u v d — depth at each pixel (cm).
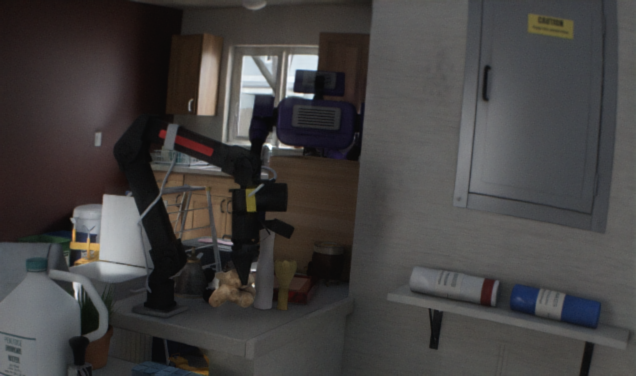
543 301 158.0
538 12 145.5
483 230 169.0
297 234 209.7
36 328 129.5
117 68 571.6
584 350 165.0
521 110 155.4
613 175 150.8
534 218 162.2
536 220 162.5
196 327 153.6
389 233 180.0
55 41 497.8
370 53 168.4
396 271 181.9
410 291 173.8
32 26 470.2
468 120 162.5
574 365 167.5
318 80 454.5
